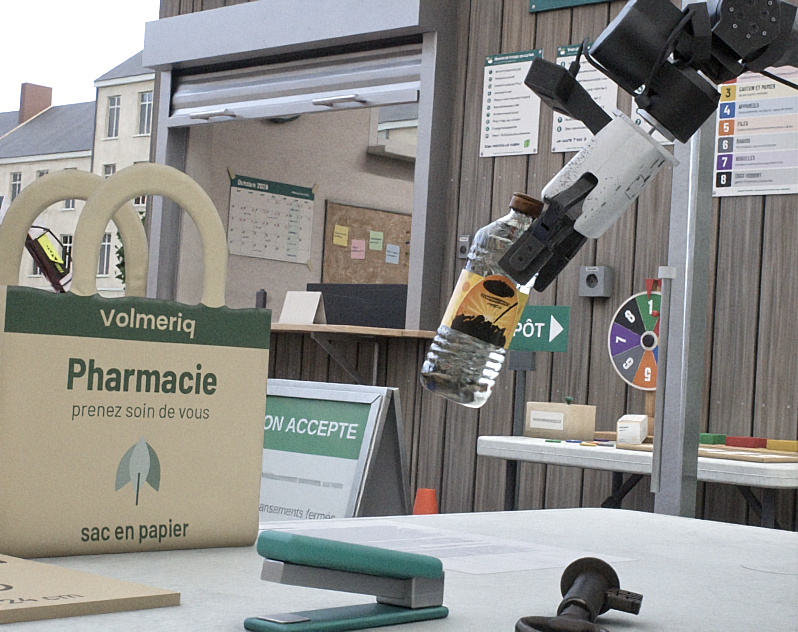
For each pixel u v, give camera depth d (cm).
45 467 107.3
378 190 618.7
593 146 130.2
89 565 104.9
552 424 356.7
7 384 104.8
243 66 506.8
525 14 430.2
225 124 560.2
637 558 128.5
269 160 576.0
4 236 116.0
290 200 583.7
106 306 110.7
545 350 392.6
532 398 419.1
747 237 376.0
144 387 113.3
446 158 446.5
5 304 104.8
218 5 525.8
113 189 110.9
